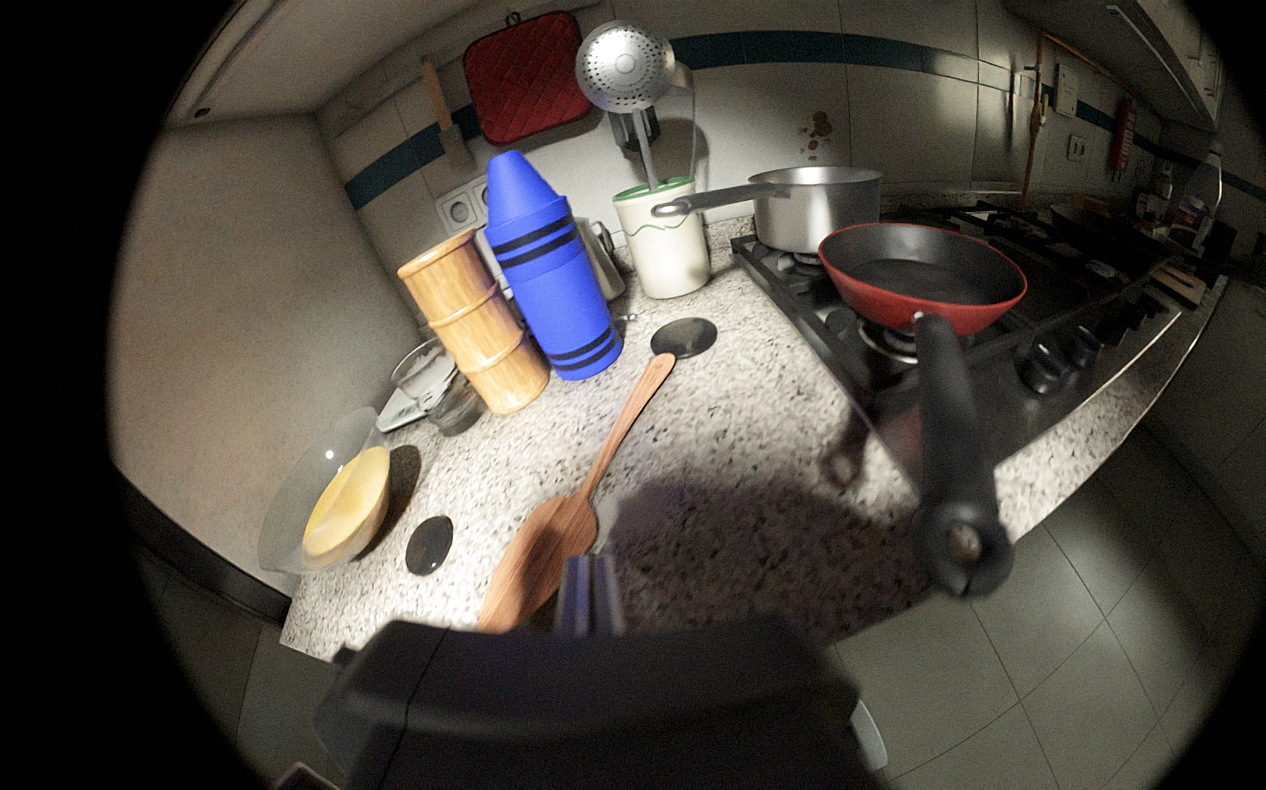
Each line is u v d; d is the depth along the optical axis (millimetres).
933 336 146
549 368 383
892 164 550
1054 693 369
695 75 400
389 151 328
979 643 581
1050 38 291
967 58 391
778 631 60
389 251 429
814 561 171
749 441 249
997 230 390
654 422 282
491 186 223
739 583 170
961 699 486
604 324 338
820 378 286
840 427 241
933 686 543
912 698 539
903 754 429
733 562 180
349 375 340
